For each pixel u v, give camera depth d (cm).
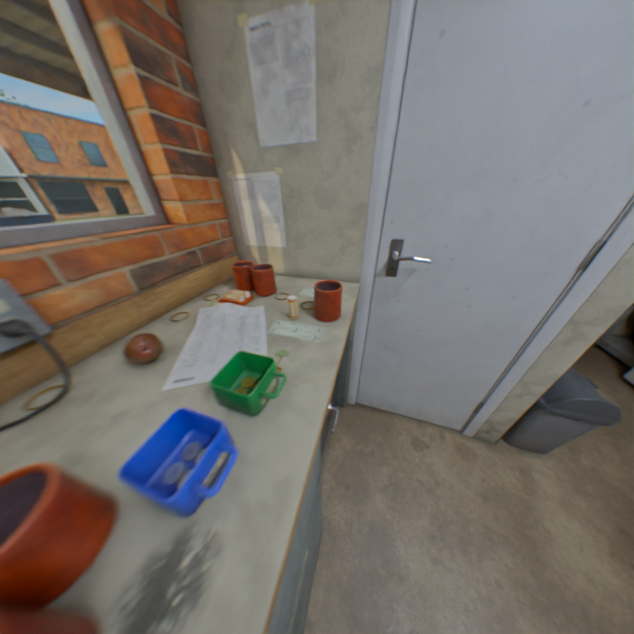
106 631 17.0
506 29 43.1
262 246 88.6
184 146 63.8
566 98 45.2
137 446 29.7
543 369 77.6
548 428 90.8
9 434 31.8
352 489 92.0
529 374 80.5
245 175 74.8
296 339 50.6
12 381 37.2
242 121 66.1
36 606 17.3
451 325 81.7
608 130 45.7
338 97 55.8
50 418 33.9
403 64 49.5
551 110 46.7
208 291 78.1
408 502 87.6
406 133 56.4
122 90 52.6
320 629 62.6
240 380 39.5
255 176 73.9
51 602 18.1
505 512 84.1
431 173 59.2
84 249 45.4
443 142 55.0
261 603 18.0
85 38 47.0
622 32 39.3
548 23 41.2
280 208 77.1
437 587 68.6
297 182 70.5
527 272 64.4
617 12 38.4
